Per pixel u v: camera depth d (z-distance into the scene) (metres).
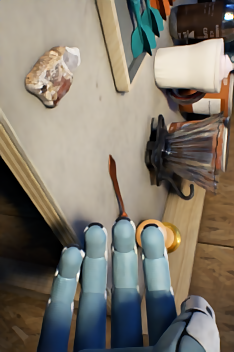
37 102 0.221
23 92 0.206
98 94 0.310
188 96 0.546
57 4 0.233
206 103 0.635
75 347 0.172
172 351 0.117
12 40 0.193
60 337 0.167
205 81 0.459
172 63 0.469
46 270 0.547
